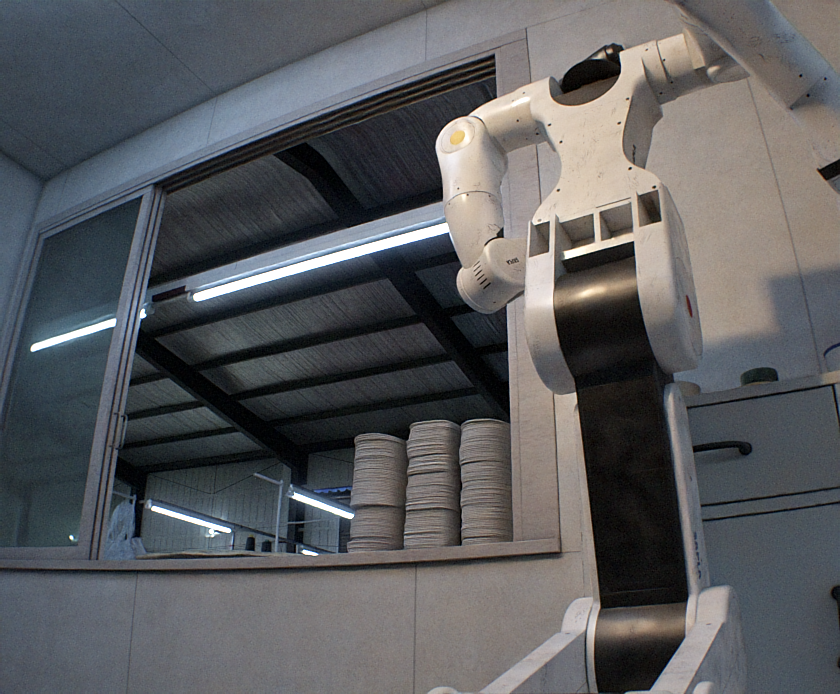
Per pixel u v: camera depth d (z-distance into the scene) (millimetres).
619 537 860
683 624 779
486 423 1936
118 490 19444
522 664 734
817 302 1507
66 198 3165
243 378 14286
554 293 929
